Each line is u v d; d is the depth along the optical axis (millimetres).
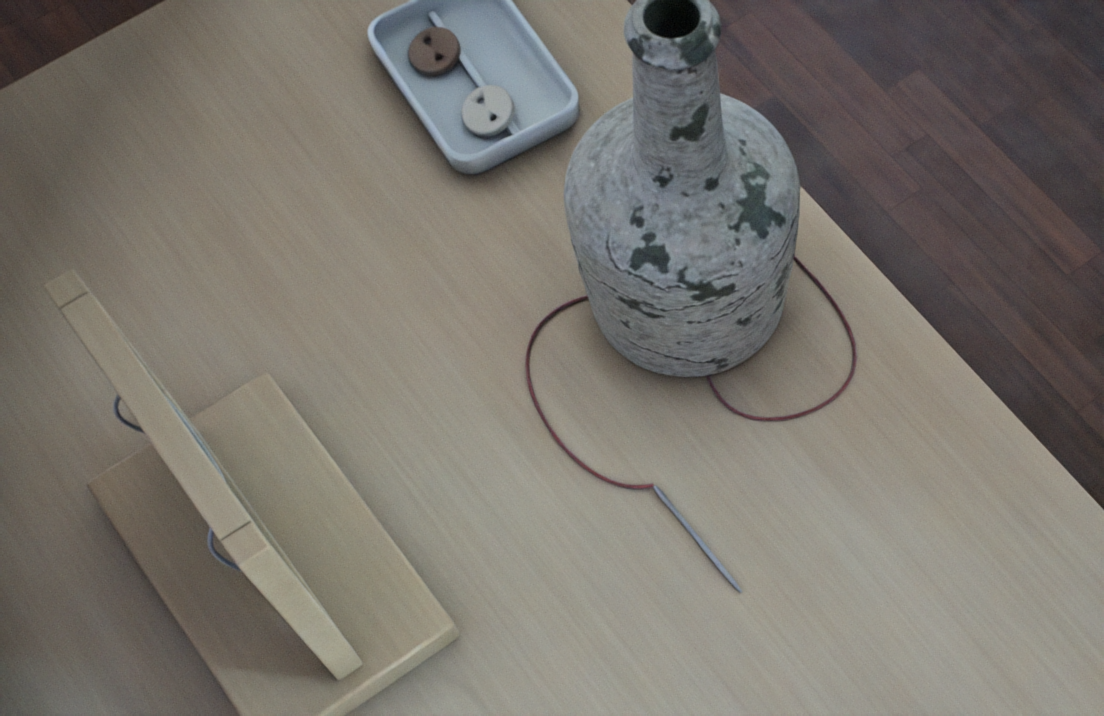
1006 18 1696
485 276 699
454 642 633
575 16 755
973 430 671
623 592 642
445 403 675
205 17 753
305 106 734
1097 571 647
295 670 611
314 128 729
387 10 756
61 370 679
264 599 623
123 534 633
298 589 526
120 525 634
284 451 648
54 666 628
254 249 704
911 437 670
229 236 706
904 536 652
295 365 681
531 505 656
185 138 726
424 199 714
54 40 1675
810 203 715
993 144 1633
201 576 626
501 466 663
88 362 681
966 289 1565
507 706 623
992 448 668
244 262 701
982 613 639
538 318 691
